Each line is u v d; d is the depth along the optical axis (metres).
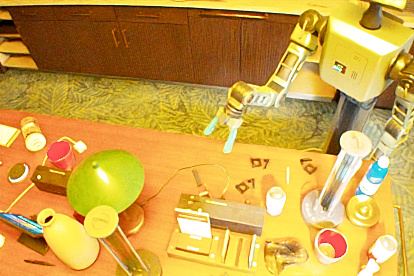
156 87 3.048
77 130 1.541
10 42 3.265
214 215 1.116
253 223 1.087
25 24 2.769
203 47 2.553
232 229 1.151
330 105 2.751
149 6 2.365
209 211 1.127
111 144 1.470
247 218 1.100
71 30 2.713
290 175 1.301
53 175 1.268
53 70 3.182
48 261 1.135
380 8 1.036
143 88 3.053
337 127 1.691
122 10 2.444
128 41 2.674
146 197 1.284
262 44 2.401
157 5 2.294
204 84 2.864
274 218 1.190
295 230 1.154
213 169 1.347
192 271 1.088
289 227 1.163
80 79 3.219
